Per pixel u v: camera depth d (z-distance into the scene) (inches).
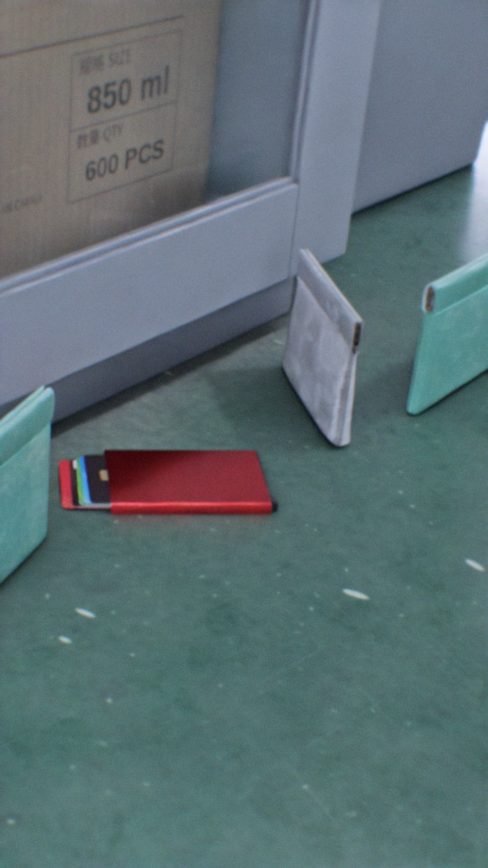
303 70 39.11
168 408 40.17
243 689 30.55
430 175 56.32
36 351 34.75
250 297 43.87
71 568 33.56
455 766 29.17
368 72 41.23
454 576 34.69
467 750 29.60
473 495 37.82
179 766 28.45
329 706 30.35
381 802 28.13
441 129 55.43
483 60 55.66
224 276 39.58
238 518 35.92
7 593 32.56
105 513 35.58
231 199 38.79
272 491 37.10
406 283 48.64
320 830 27.36
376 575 34.43
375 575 34.43
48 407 32.55
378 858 26.90
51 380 35.59
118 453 37.37
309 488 37.38
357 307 46.73
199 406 40.42
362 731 29.79
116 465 36.87
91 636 31.56
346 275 48.74
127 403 40.19
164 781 28.07
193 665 31.05
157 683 30.46
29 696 29.76
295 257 41.93
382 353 44.16
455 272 40.15
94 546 34.37
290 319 45.55
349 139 41.78
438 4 51.38
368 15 40.16
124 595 32.89
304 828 27.37
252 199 39.44
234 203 38.93
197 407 40.36
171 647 31.49
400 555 35.22
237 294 40.38
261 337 44.32
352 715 30.17
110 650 31.22
